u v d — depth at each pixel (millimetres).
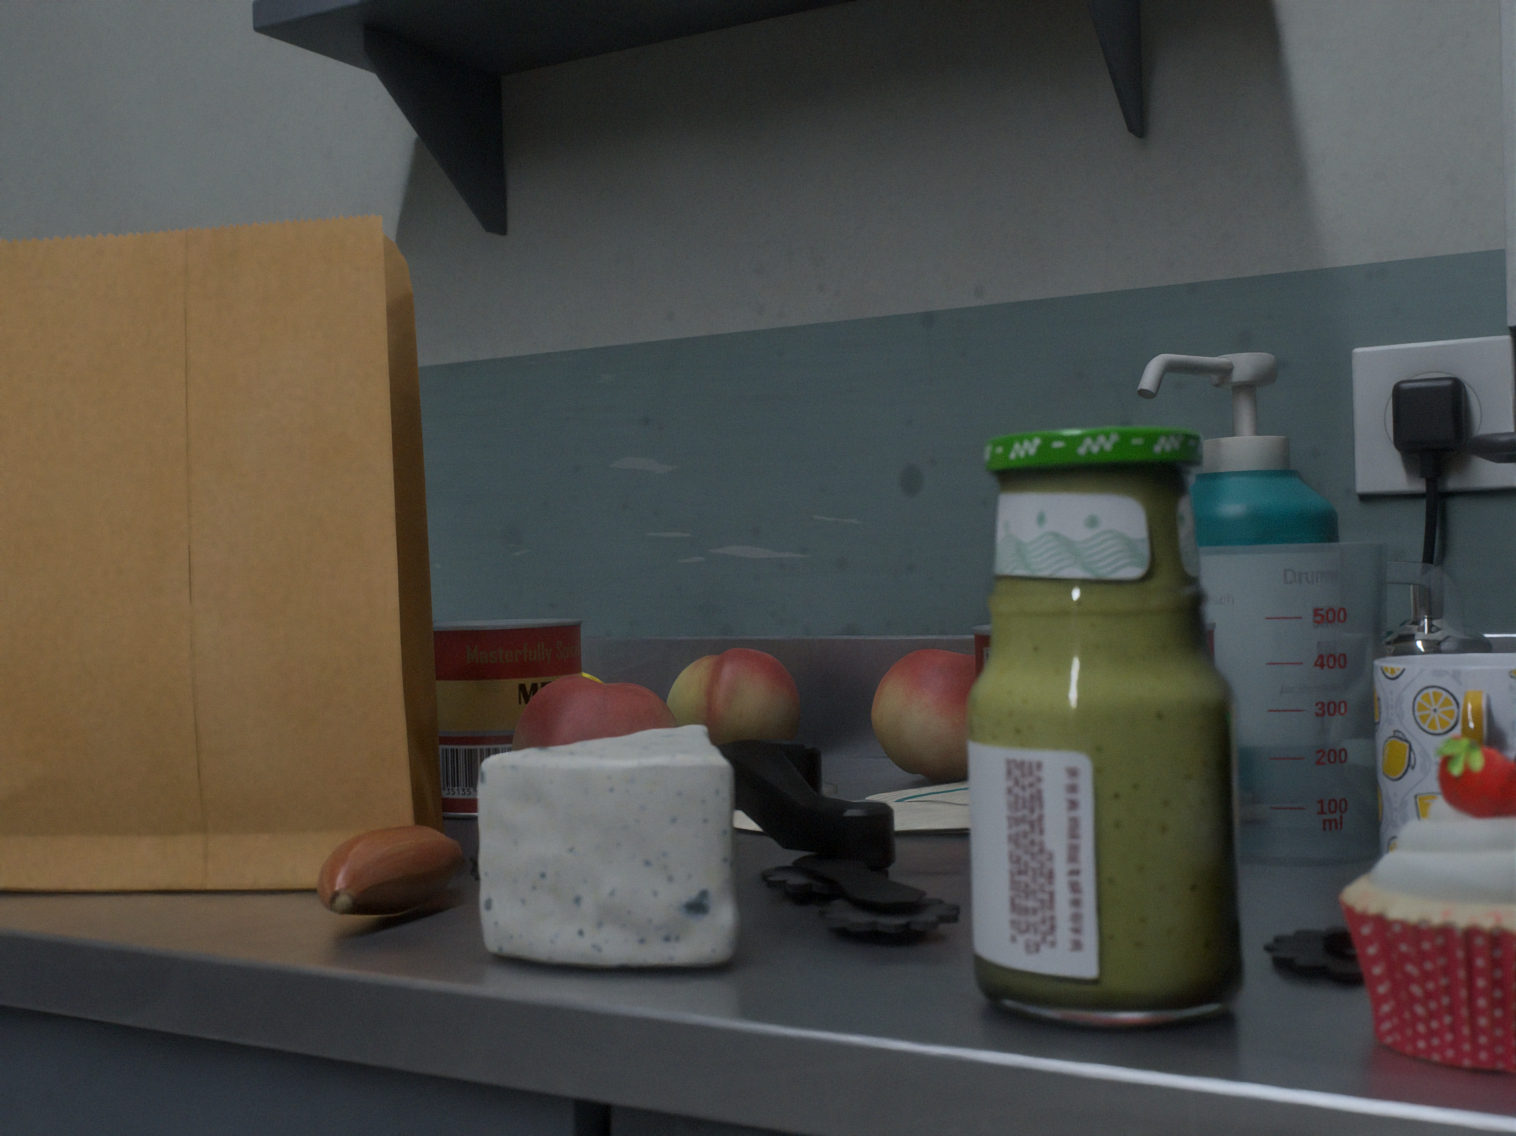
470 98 1221
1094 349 1034
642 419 1200
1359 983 495
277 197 1374
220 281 688
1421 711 607
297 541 682
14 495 694
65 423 691
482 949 572
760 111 1148
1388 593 952
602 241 1215
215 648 684
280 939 597
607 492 1216
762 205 1149
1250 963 523
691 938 530
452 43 1170
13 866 701
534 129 1243
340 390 682
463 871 724
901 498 1101
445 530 1292
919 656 966
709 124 1169
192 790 690
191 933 612
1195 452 465
